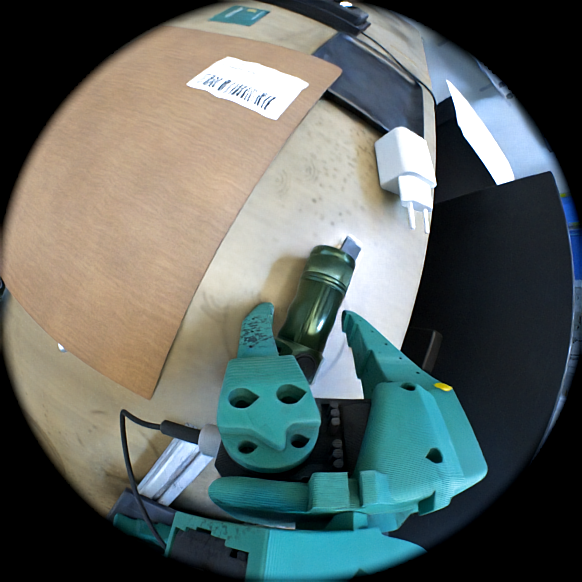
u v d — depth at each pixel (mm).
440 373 215
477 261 218
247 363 55
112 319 93
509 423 109
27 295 66
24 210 64
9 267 58
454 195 393
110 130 86
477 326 193
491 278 192
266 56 113
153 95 94
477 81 434
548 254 120
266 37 127
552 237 115
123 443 51
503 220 187
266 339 84
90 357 84
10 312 63
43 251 74
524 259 152
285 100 119
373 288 155
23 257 65
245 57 110
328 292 107
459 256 248
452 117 227
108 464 86
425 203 136
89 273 88
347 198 149
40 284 72
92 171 85
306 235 138
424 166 130
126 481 89
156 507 74
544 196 124
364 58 166
